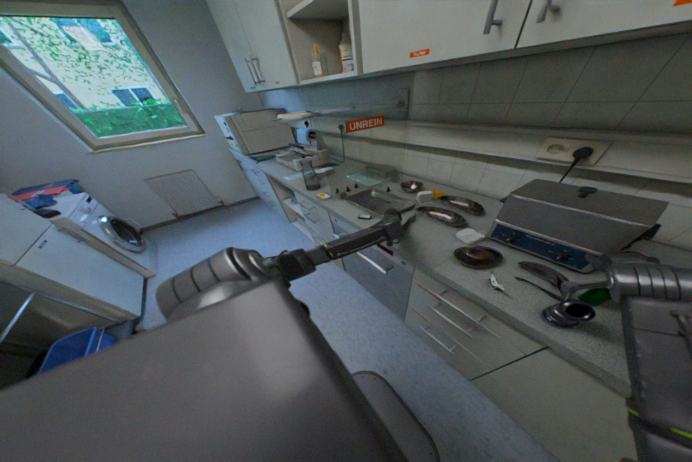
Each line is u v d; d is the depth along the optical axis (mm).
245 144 2062
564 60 601
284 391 99
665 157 530
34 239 1141
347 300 1513
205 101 2203
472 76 785
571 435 622
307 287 1646
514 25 421
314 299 1545
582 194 535
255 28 1123
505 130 758
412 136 1069
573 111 642
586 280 567
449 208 939
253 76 1477
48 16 1562
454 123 903
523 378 644
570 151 650
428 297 817
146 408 98
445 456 850
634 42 505
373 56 693
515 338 570
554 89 647
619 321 471
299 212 1822
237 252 228
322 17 978
